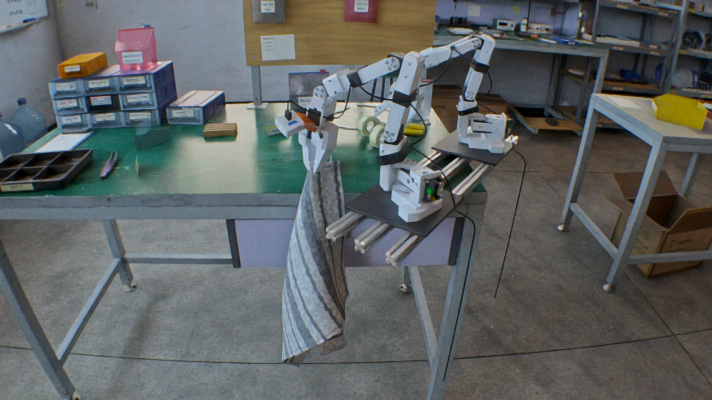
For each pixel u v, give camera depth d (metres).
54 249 1.931
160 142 1.093
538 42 2.754
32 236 2.020
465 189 0.838
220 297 1.698
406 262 0.961
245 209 0.871
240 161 0.987
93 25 3.243
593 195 2.507
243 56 3.471
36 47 2.947
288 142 1.090
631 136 3.506
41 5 2.921
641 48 3.068
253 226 0.899
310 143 0.798
